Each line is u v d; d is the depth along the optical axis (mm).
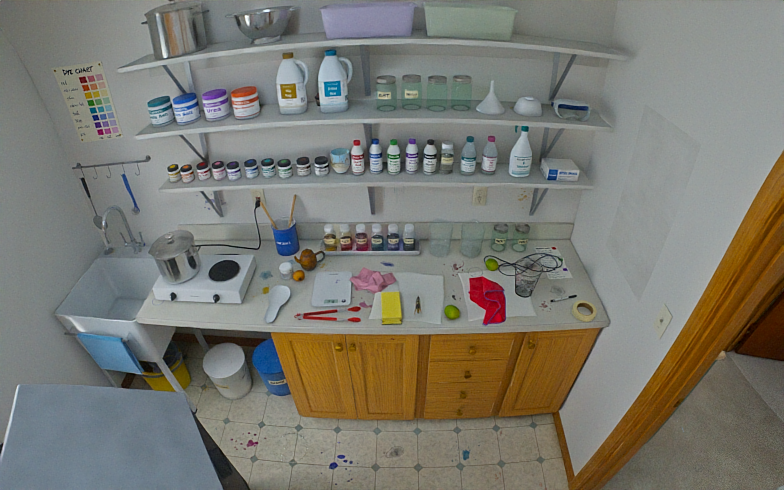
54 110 1688
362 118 1518
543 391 1989
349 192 1994
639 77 1330
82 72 1581
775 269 846
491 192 1979
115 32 1484
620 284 1566
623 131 1502
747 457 1870
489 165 1749
